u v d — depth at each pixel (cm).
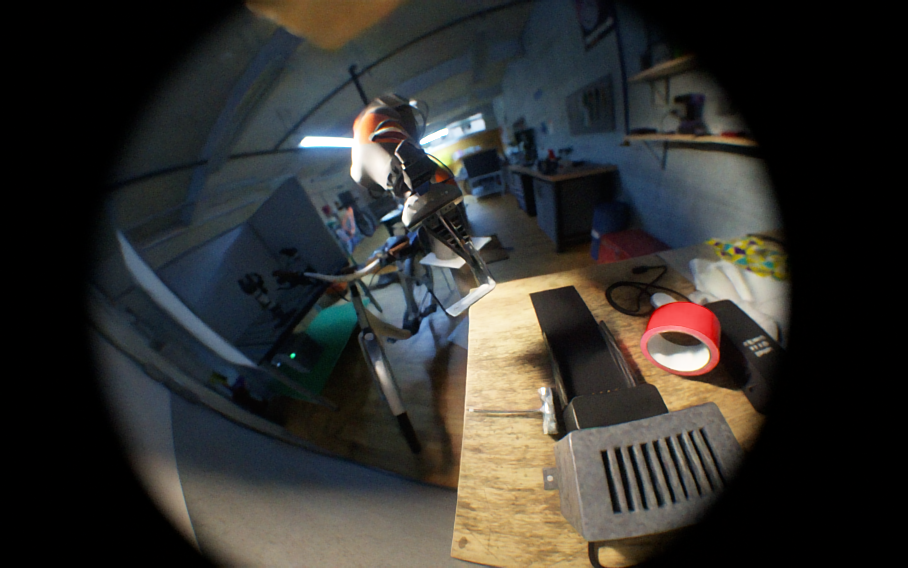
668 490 6.6
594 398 18.3
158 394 22.1
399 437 104.1
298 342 148.5
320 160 417.9
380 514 24.5
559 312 37.8
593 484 9.6
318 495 24.3
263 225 173.2
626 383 21.3
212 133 108.9
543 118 219.4
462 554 13.1
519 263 206.9
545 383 28.3
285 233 178.1
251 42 56.5
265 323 142.1
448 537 19.2
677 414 9.7
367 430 113.9
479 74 189.3
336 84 162.1
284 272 63.7
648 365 21.7
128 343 47.1
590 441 12.4
